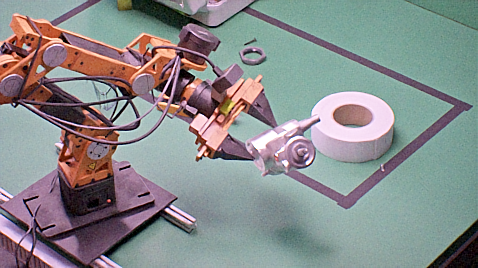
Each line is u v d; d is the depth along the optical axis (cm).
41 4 284.1
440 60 261.3
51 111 205.0
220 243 218.2
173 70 207.5
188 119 247.4
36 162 238.0
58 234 216.6
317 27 272.9
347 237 218.5
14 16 199.5
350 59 262.6
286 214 223.8
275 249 216.6
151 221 223.4
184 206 226.4
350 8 278.8
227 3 272.4
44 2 284.8
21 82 198.6
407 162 234.6
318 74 258.6
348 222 221.6
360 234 219.0
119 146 241.2
